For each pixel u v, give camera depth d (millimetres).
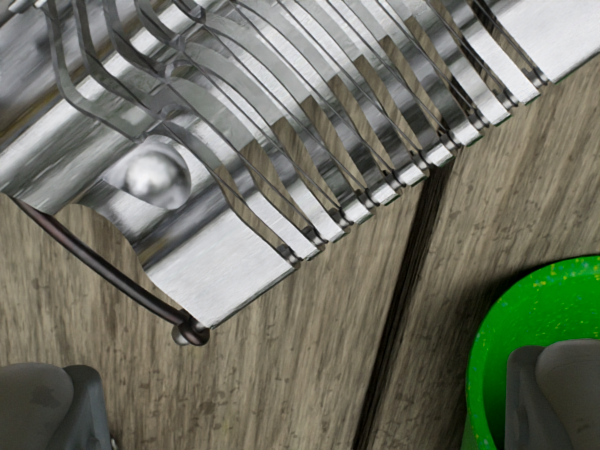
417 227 309
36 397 92
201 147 253
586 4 196
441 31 208
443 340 337
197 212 222
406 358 340
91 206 225
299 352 325
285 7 201
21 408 91
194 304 230
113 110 198
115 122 241
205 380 324
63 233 218
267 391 336
